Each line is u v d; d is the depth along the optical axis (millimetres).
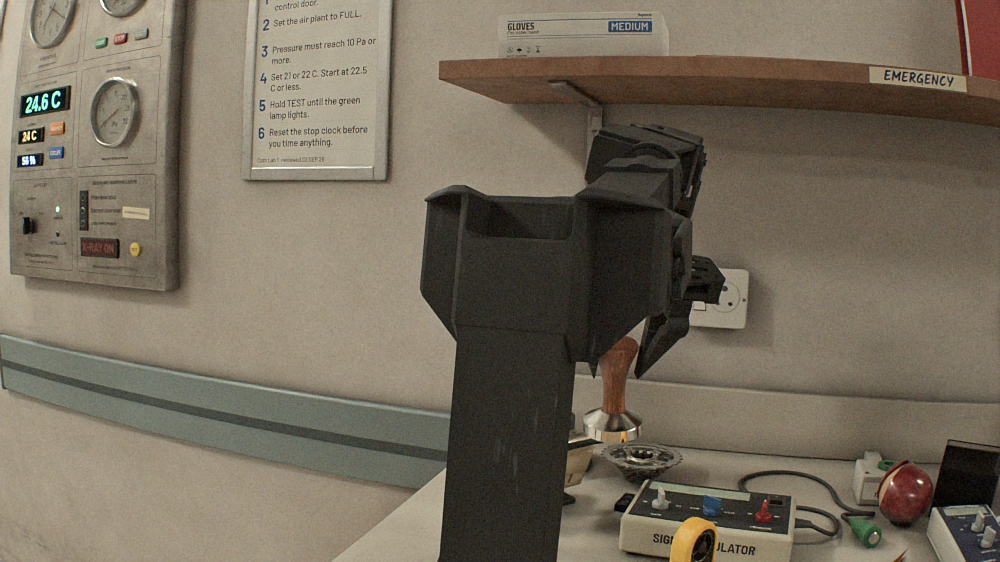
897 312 1047
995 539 639
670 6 1119
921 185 1016
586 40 938
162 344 1527
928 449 1024
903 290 1041
